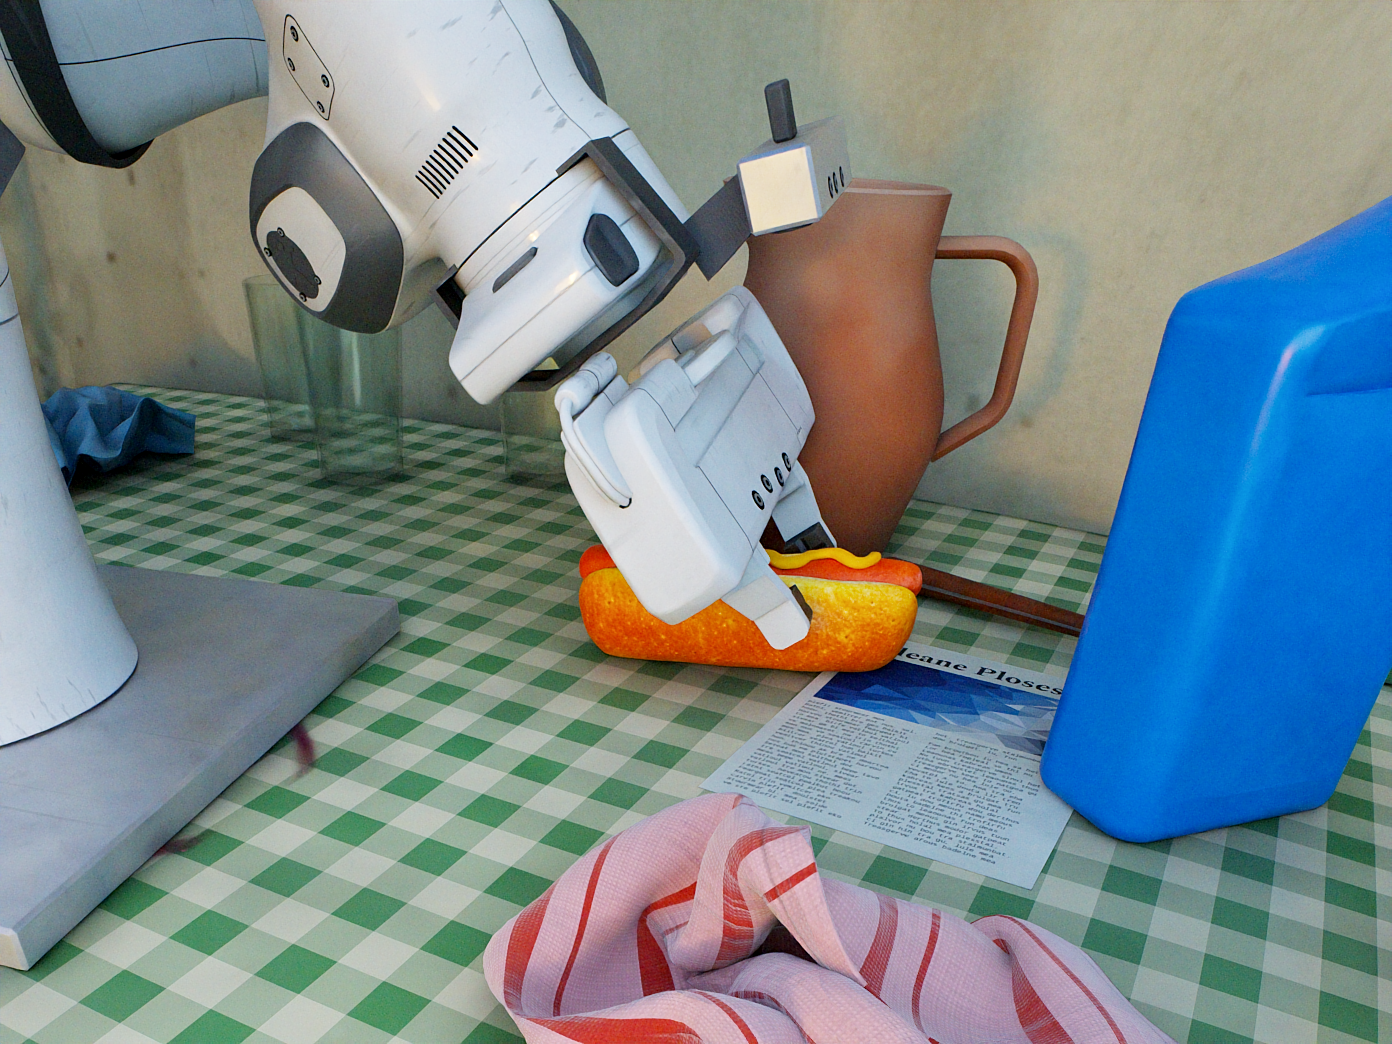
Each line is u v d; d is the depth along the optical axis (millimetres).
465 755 445
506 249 391
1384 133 547
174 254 947
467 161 377
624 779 430
